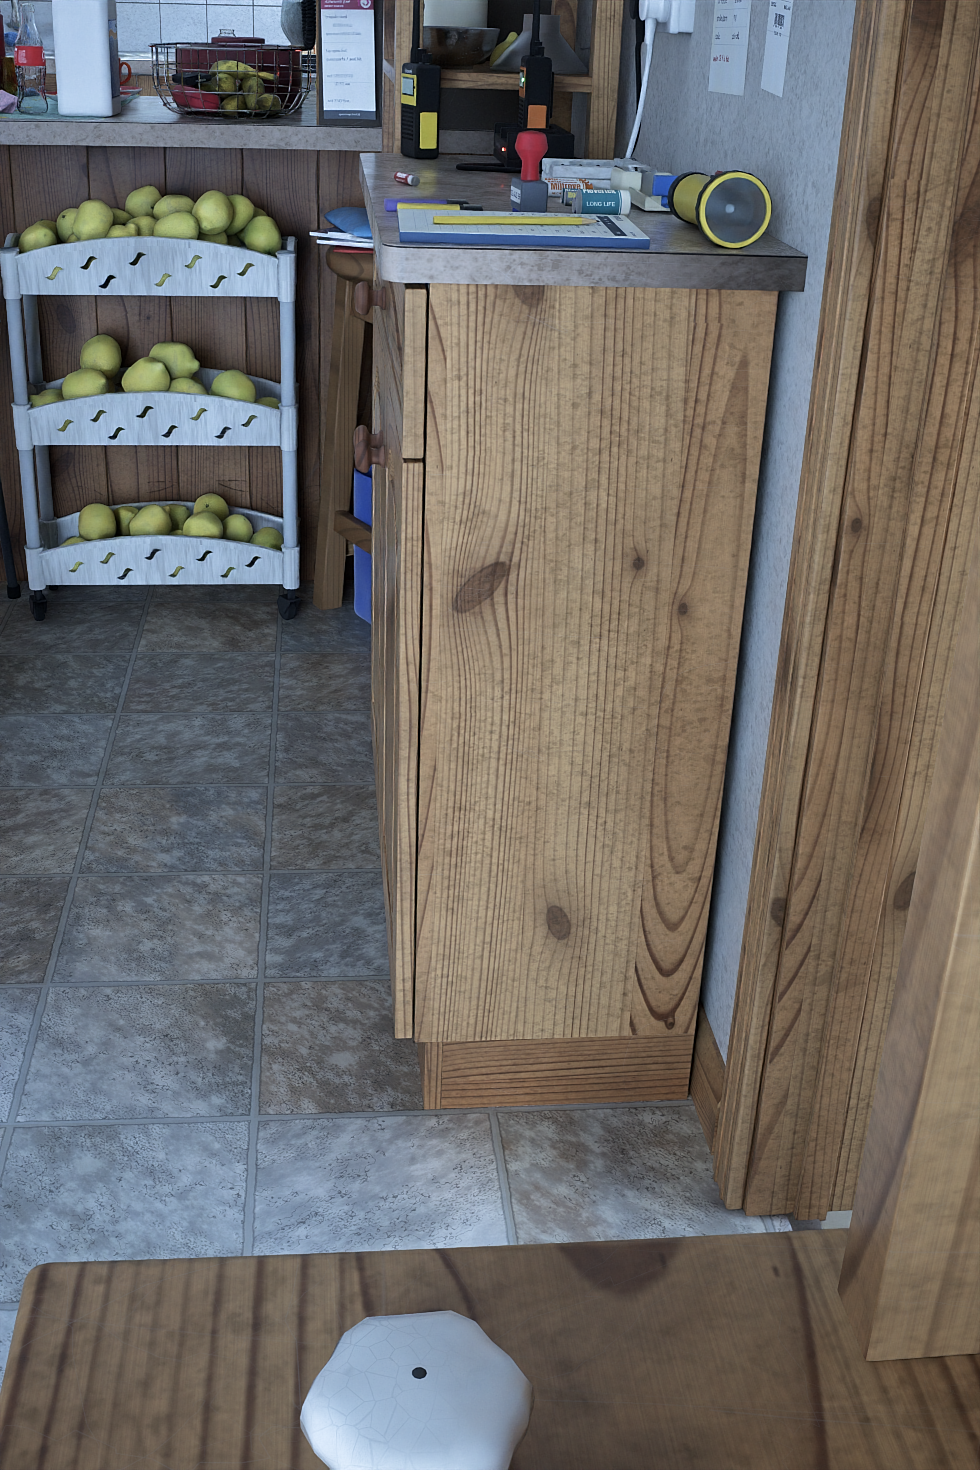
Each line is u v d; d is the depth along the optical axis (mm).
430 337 1316
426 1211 1531
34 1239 1474
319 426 3001
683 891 1583
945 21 1073
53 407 2694
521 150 1427
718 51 1584
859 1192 294
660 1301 304
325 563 2943
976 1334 291
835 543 1247
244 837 2187
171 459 2999
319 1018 1812
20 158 2735
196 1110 1655
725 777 1605
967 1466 271
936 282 1153
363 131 2555
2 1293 1410
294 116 2712
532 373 1338
